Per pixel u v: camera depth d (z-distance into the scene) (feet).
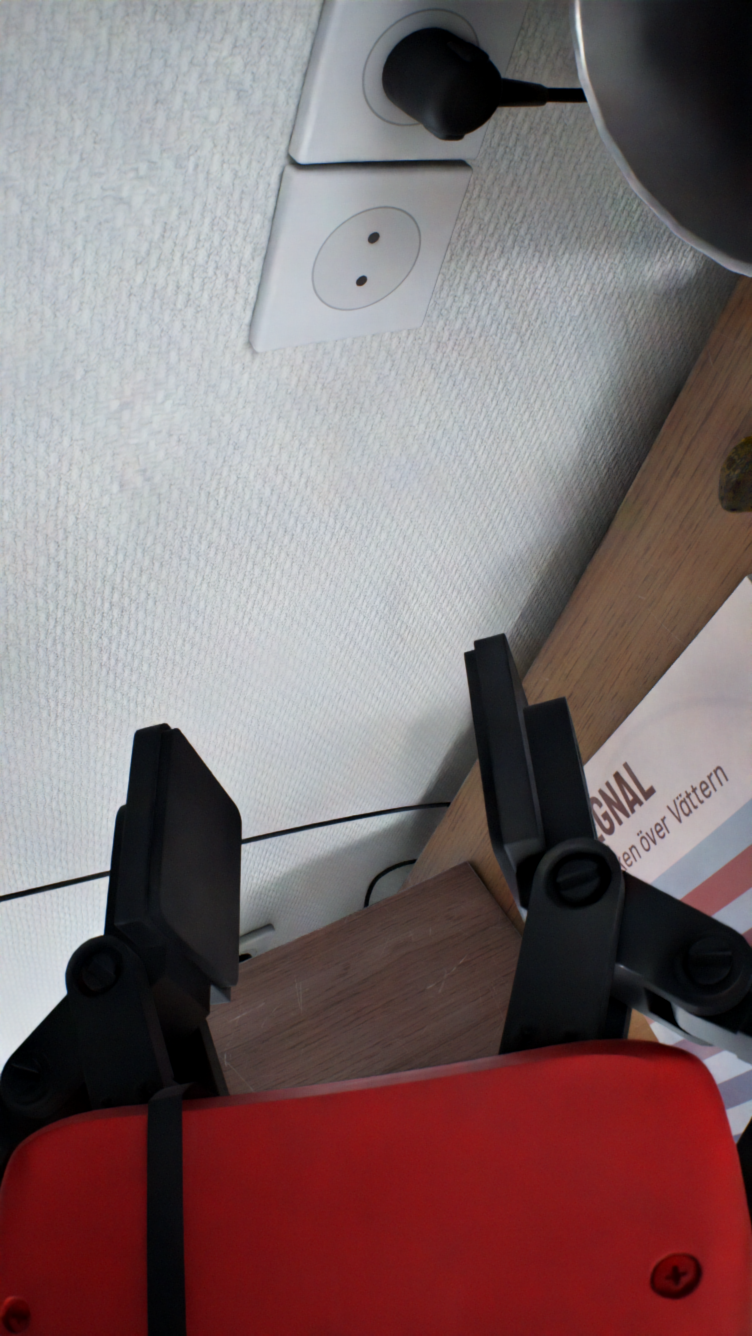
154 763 0.557
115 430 1.350
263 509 1.657
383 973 2.612
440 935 2.718
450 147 1.197
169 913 0.508
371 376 1.538
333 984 2.566
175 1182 0.369
